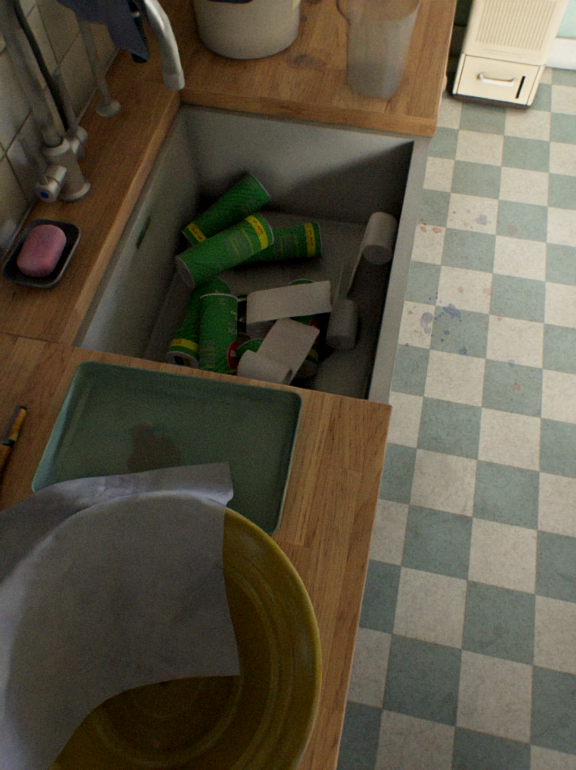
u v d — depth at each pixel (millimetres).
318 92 1177
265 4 1135
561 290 2072
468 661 1542
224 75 1204
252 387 842
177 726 677
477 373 1927
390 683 1521
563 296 2060
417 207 1089
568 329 1999
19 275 972
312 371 1173
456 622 1585
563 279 2093
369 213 1340
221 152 1287
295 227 1290
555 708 1491
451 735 1467
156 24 770
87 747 646
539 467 1779
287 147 1243
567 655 1545
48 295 961
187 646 709
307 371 1174
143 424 850
